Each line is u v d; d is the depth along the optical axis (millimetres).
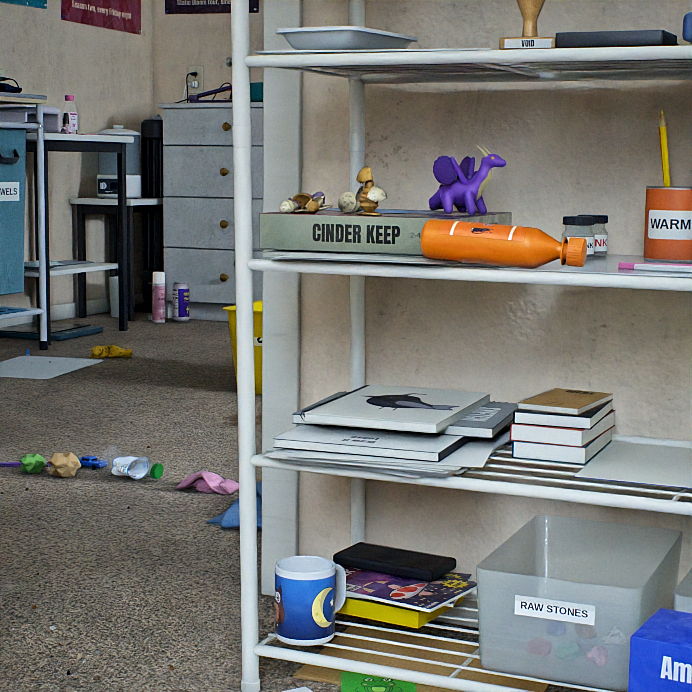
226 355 4515
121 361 4351
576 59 1370
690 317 1729
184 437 3165
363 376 1878
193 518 2448
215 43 5834
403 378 1900
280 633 1639
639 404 1768
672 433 1755
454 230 1449
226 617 1918
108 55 5668
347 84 1883
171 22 5910
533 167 1790
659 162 1722
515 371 1832
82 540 2297
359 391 1786
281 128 1919
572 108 1760
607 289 1768
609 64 1558
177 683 1673
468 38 1805
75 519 2431
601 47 1374
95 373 4099
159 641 1819
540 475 1835
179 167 5443
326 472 1556
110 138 4927
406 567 1772
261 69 5759
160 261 5617
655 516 1777
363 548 1851
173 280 5515
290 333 1951
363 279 1856
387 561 1792
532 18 1456
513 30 1779
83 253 5504
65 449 3018
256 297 5368
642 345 1758
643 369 1761
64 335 4834
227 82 5753
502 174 1808
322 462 1553
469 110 1816
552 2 1754
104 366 4241
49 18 5293
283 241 1595
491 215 1648
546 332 1808
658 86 1712
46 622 1888
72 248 5527
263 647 1629
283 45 1903
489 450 1596
